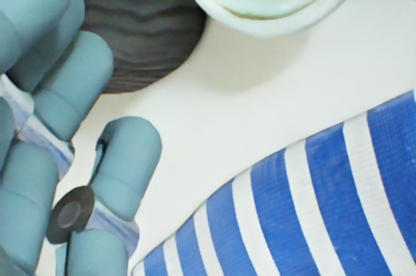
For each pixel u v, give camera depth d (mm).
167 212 330
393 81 234
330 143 248
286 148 265
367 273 240
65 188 392
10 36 141
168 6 278
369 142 235
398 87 233
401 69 231
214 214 291
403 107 225
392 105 229
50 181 182
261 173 272
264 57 273
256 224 272
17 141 182
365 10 238
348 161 241
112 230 193
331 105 253
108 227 192
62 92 191
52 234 194
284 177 263
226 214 285
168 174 325
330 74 252
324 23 251
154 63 295
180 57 299
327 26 250
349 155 241
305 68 259
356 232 241
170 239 322
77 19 179
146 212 342
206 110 301
